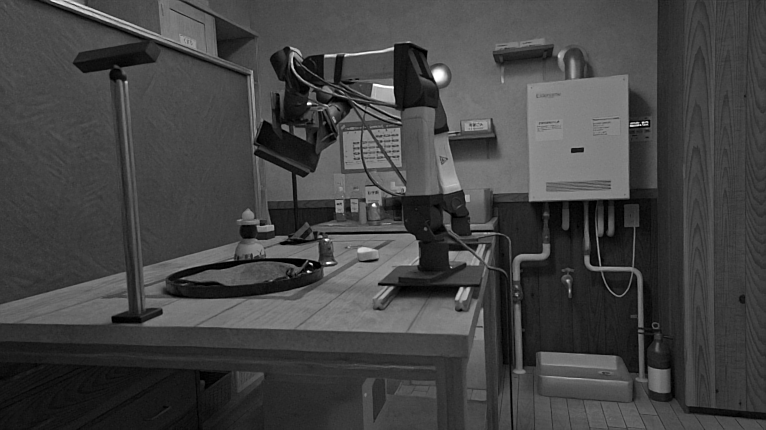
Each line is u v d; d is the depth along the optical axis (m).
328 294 1.066
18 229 1.170
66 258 1.288
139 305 0.938
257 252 1.445
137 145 1.536
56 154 1.269
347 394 1.704
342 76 1.139
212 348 0.881
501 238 2.994
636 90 2.752
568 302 2.922
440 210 1.103
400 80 1.046
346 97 1.038
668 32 2.495
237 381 2.553
